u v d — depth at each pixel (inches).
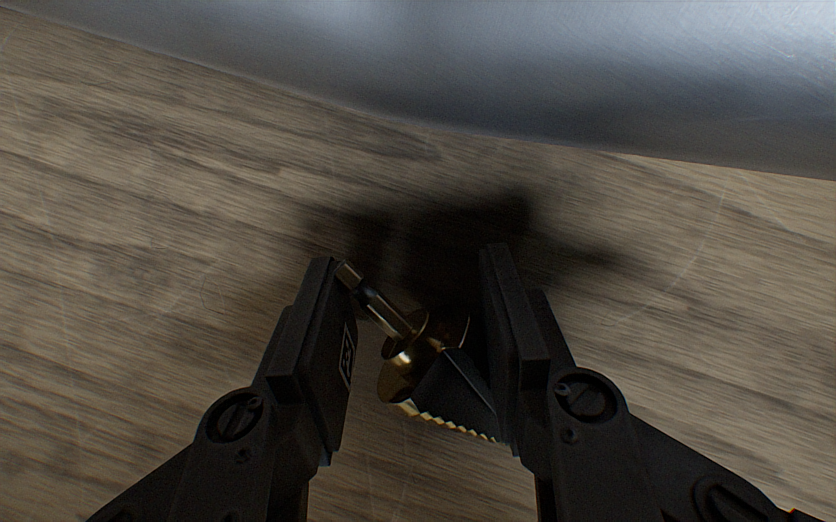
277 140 4.98
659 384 4.54
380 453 4.64
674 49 2.13
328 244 4.85
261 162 4.97
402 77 3.15
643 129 2.60
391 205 4.85
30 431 4.85
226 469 2.25
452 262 4.76
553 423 2.29
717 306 4.58
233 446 2.36
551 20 2.35
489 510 4.53
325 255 4.84
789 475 4.41
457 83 2.95
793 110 2.06
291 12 3.07
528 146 4.82
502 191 4.80
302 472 2.87
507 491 4.54
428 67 2.97
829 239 4.57
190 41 3.66
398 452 4.63
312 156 4.94
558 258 4.70
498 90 2.82
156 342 4.86
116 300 4.92
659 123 2.49
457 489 4.56
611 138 2.80
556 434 2.23
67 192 5.06
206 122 5.04
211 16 3.31
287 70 3.58
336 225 4.86
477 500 4.54
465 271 4.75
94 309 4.93
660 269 4.64
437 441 4.61
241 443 2.37
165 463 2.54
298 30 3.16
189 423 4.77
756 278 4.58
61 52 5.21
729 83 2.11
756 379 4.50
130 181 5.03
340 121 4.96
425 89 3.14
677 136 2.53
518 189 4.79
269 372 2.70
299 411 2.77
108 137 5.09
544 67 2.54
